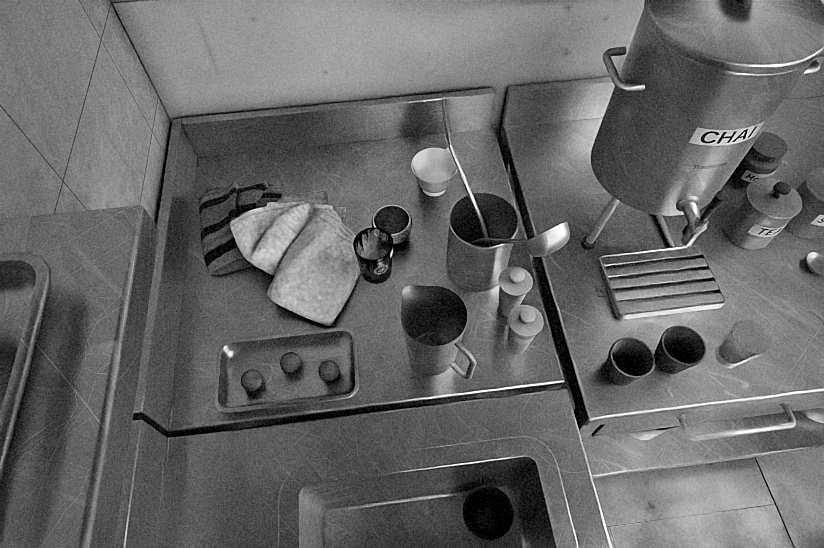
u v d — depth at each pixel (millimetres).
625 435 1539
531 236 1132
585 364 961
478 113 1218
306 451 891
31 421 303
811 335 983
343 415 954
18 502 281
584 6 1060
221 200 1115
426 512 1063
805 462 1685
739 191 1156
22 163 655
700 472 1675
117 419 313
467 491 1080
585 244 1077
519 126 1263
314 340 984
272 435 905
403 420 915
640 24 782
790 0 729
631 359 943
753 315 1005
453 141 1243
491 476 991
